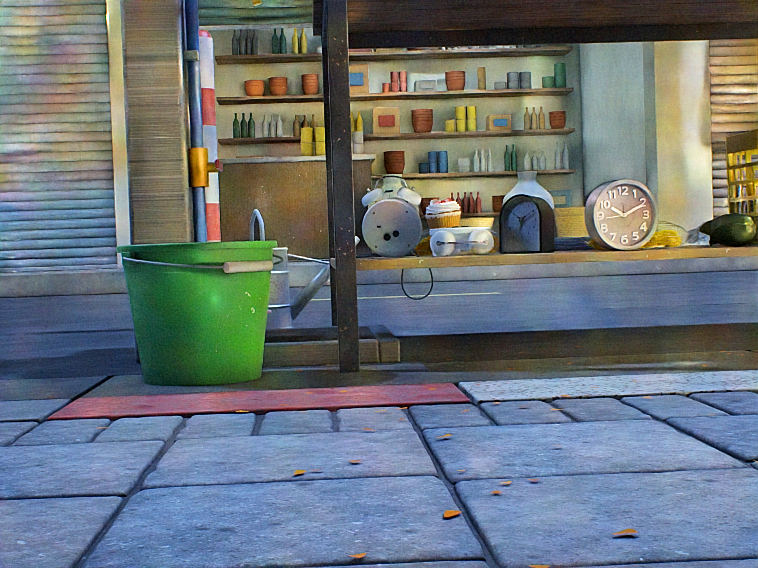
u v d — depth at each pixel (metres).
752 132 2.404
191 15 2.359
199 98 2.370
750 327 2.716
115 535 0.914
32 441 1.405
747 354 2.102
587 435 1.308
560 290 5.129
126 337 3.110
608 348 2.315
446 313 3.696
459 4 2.523
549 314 3.463
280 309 3.061
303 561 0.818
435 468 1.172
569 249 2.565
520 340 2.577
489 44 2.824
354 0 2.445
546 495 1.003
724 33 2.855
